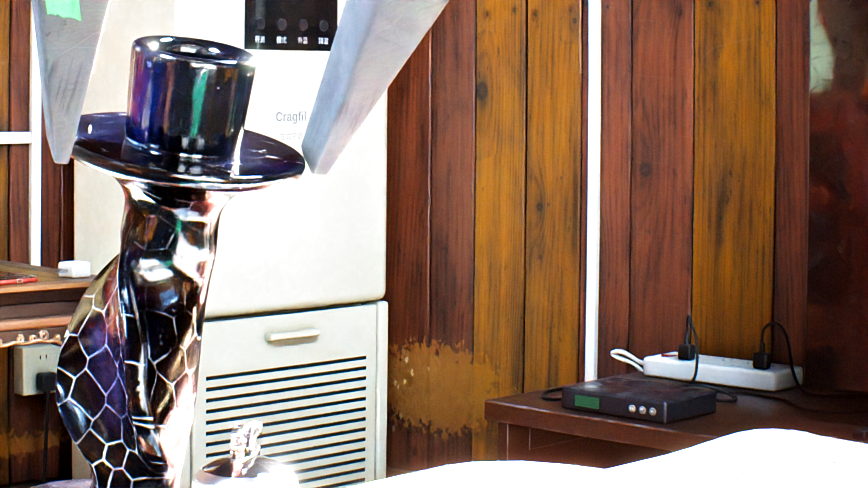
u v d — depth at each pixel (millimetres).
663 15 3029
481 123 3325
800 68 2826
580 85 3158
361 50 494
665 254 3006
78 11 459
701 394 2516
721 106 2935
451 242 3368
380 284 3379
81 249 3268
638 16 3068
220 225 3124
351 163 3336
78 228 3277
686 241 2976
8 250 3284
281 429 3205
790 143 2834
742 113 2904
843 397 2631
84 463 3245
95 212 3240
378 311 3377
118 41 3204
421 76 3439
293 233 3236
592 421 2520
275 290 3204
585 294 3129
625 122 3081
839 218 2421
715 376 2768
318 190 3280
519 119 3258
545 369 3188
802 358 2798
